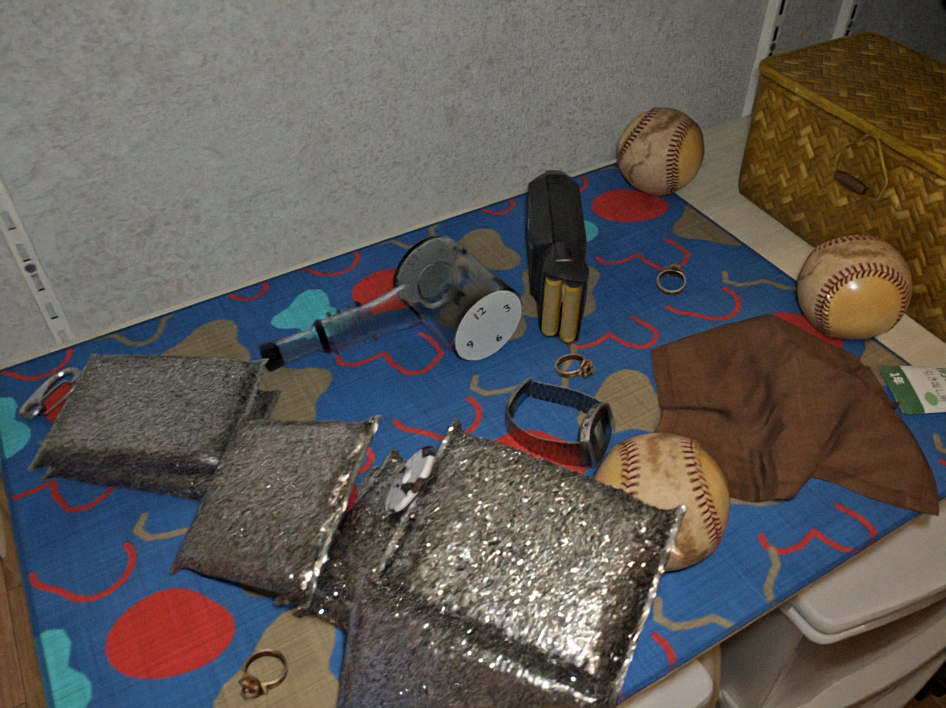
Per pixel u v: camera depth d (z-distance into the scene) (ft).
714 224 2.259
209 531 1.401
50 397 1.813
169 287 2.055
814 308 1.827
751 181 2.299
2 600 4.282
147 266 1.988
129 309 2.035
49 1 1.540
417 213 2.318
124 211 1.873
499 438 1.710
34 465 1.562
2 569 4.420
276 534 1.286
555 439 1.706
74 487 1.631
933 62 2.110
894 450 1.605
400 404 1.784
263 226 2.087
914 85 2.016
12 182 1.707
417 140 2.166
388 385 1.826
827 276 1.787
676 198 2.356
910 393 1.764
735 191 2.386
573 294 1.776
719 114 2.715
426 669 1.128
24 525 1.566
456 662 1.101
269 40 1.802
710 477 1.355
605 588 1.144
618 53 2.333
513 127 2.304
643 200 2.350
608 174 2.454
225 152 1.911
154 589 1.463
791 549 1.505
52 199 1.772
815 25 2.687
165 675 1.347
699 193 2.380
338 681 1.337
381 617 1.139
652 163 2.213
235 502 1.401
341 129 2.030
